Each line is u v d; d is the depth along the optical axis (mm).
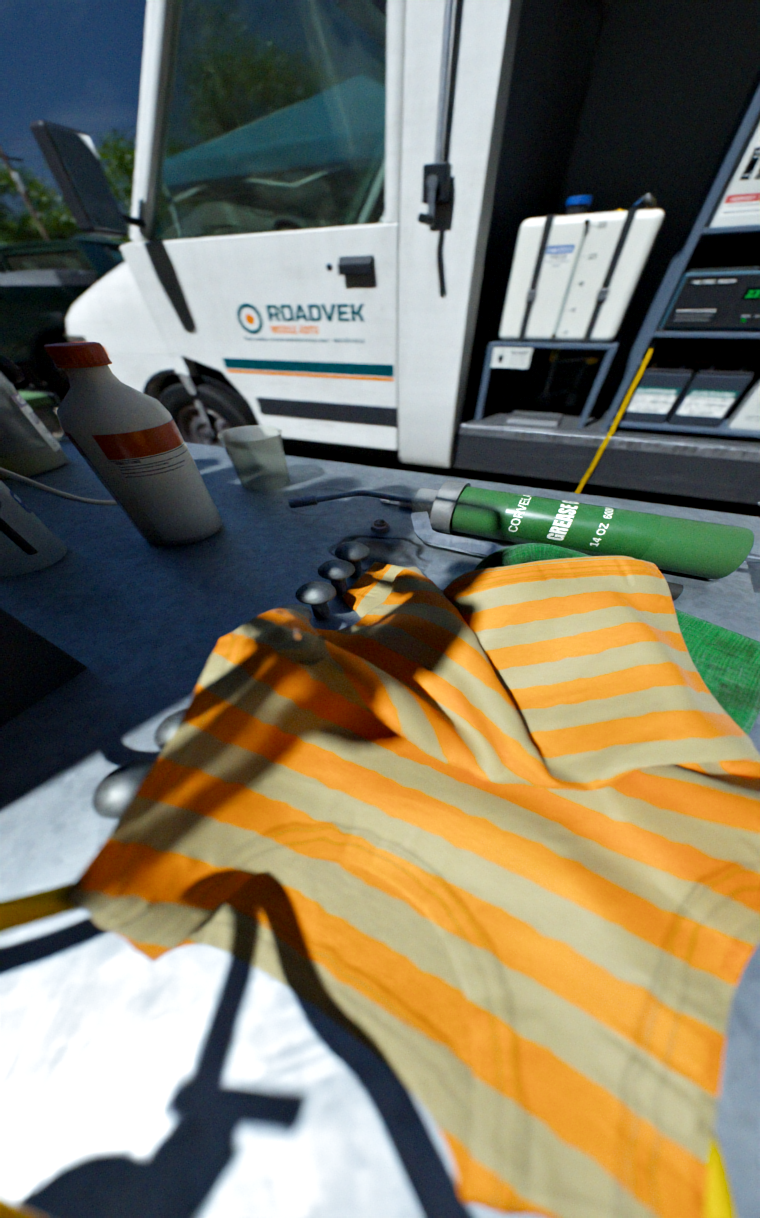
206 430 2359
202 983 154
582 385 2414
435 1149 123
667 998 140
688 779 175
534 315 1455
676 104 1551
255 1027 144
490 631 259
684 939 155
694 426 1523
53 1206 116
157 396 2332
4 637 229
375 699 199
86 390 306
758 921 146
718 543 323
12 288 3928
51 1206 116
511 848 180
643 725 201
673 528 334
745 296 1202
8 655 235
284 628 206
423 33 961
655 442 1513
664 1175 115
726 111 1522
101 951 162
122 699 263
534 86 1349
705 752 184
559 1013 144
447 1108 129
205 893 161
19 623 234
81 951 162
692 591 347
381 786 202
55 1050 140
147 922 146
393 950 160
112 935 166
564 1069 134
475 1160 120
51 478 592
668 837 177
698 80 1494
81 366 293
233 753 184
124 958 160
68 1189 118
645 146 1654
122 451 328
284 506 501
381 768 211
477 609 269
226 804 177
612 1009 142
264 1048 140
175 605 343
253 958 158
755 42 1397
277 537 437
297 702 196
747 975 153
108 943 164
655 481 1626
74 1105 131
